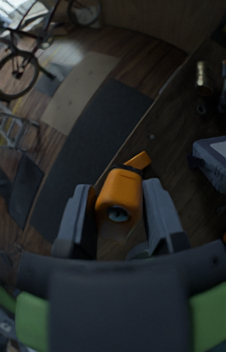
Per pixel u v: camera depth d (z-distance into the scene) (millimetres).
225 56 200
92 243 74
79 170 1313
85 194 80
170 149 305
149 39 950
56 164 1354
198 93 262
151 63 1023
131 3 438
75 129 1265
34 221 1547
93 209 90
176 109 287
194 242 321
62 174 1355
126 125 1173
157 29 760
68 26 938
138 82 1089
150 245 74
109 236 95
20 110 1381
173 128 296
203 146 221
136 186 87
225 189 156
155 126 304
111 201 73
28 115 1361
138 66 1056
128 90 1118
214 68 231
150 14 545
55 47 1161
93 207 92
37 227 1552
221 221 297
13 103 1398
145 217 90
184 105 280
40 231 1551
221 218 296
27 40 1211
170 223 57
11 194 1585
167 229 55
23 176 1478
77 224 63
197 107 268
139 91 1104
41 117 1322
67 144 1300
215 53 211
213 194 295
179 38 735
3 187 1599
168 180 316
